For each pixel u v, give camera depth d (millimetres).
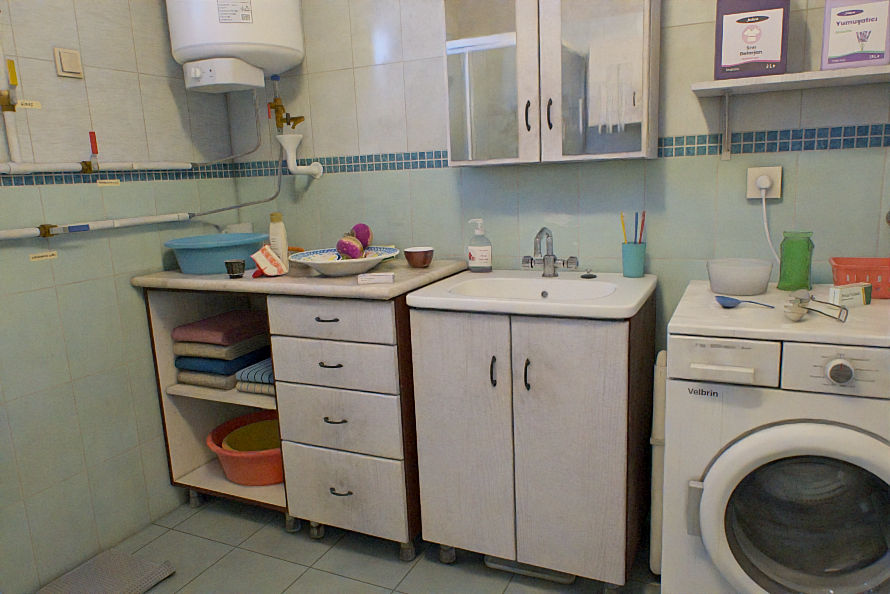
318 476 1993
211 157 2449
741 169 1785
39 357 1884
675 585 1465
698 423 1370
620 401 1571
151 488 2267
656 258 1930
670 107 1831
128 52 2105
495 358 1691
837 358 1229
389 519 1906
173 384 2308
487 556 1969
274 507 2132
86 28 1969
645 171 1894
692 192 1851
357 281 1854
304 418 1970
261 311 2471
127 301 2144
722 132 1784
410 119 2186
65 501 1977
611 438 1600
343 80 2266
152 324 2214
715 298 1477
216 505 2379
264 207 2531
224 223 2526
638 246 1857
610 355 1559
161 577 1928
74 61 1924
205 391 2225
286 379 1970
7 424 1810
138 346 2192
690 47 1778
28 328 1851
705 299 1571
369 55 2204
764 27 1554
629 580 1846
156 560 2047
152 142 2205
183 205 2339
